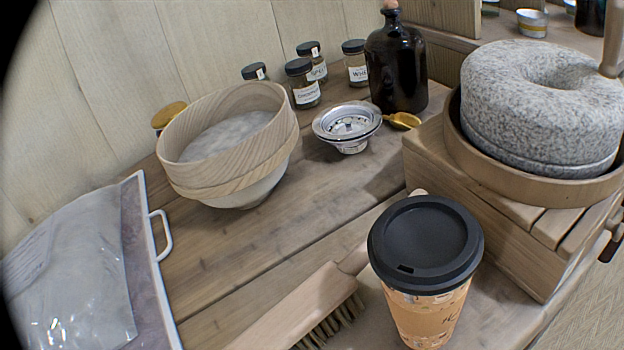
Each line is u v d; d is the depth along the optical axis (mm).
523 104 274
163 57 614
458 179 361
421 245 234
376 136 599
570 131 259
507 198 318
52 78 450
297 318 302
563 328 993
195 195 405
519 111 276
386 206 478
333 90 751
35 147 481
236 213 508
